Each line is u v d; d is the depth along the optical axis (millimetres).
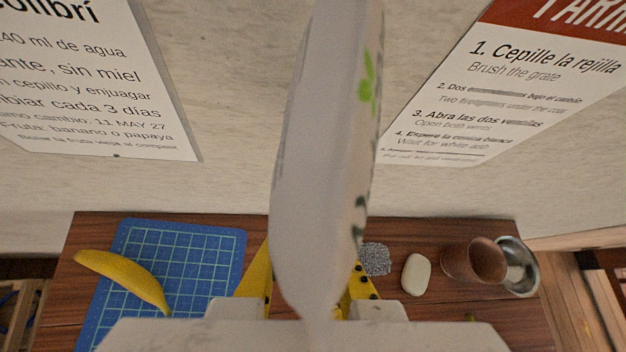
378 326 57
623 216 655
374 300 78
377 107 53
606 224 763
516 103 201
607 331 1577
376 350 52
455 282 544
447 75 170
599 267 1609
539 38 145
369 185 52
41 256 1067
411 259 519
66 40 134
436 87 181
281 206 53
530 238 1023
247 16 130
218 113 203
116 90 169
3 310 1019
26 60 145
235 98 187
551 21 136
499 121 224
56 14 121
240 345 52
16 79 158
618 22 138
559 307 1568
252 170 310
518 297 564
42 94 171
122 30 130
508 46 150
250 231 494
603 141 268
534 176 360
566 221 696
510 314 544
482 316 529
